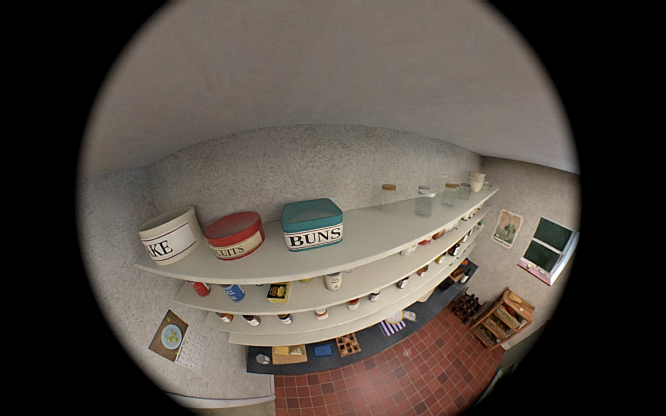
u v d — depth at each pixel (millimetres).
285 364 458
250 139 389
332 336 559
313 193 506
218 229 283
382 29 55
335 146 473
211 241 236
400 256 577
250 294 398
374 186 566
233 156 388
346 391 408
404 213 477
